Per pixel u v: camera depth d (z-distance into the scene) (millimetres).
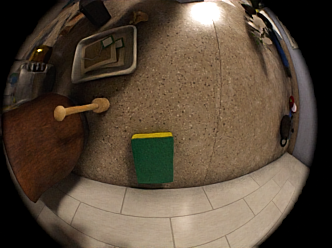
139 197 175
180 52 158
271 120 192
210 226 97
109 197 160
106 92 165
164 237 88
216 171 205
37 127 54
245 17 118
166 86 168
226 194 168
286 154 219
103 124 175
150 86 167
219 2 112
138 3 124
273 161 227
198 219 120
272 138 205
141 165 166
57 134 84
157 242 77
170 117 178
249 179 193
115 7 122
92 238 50
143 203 161
